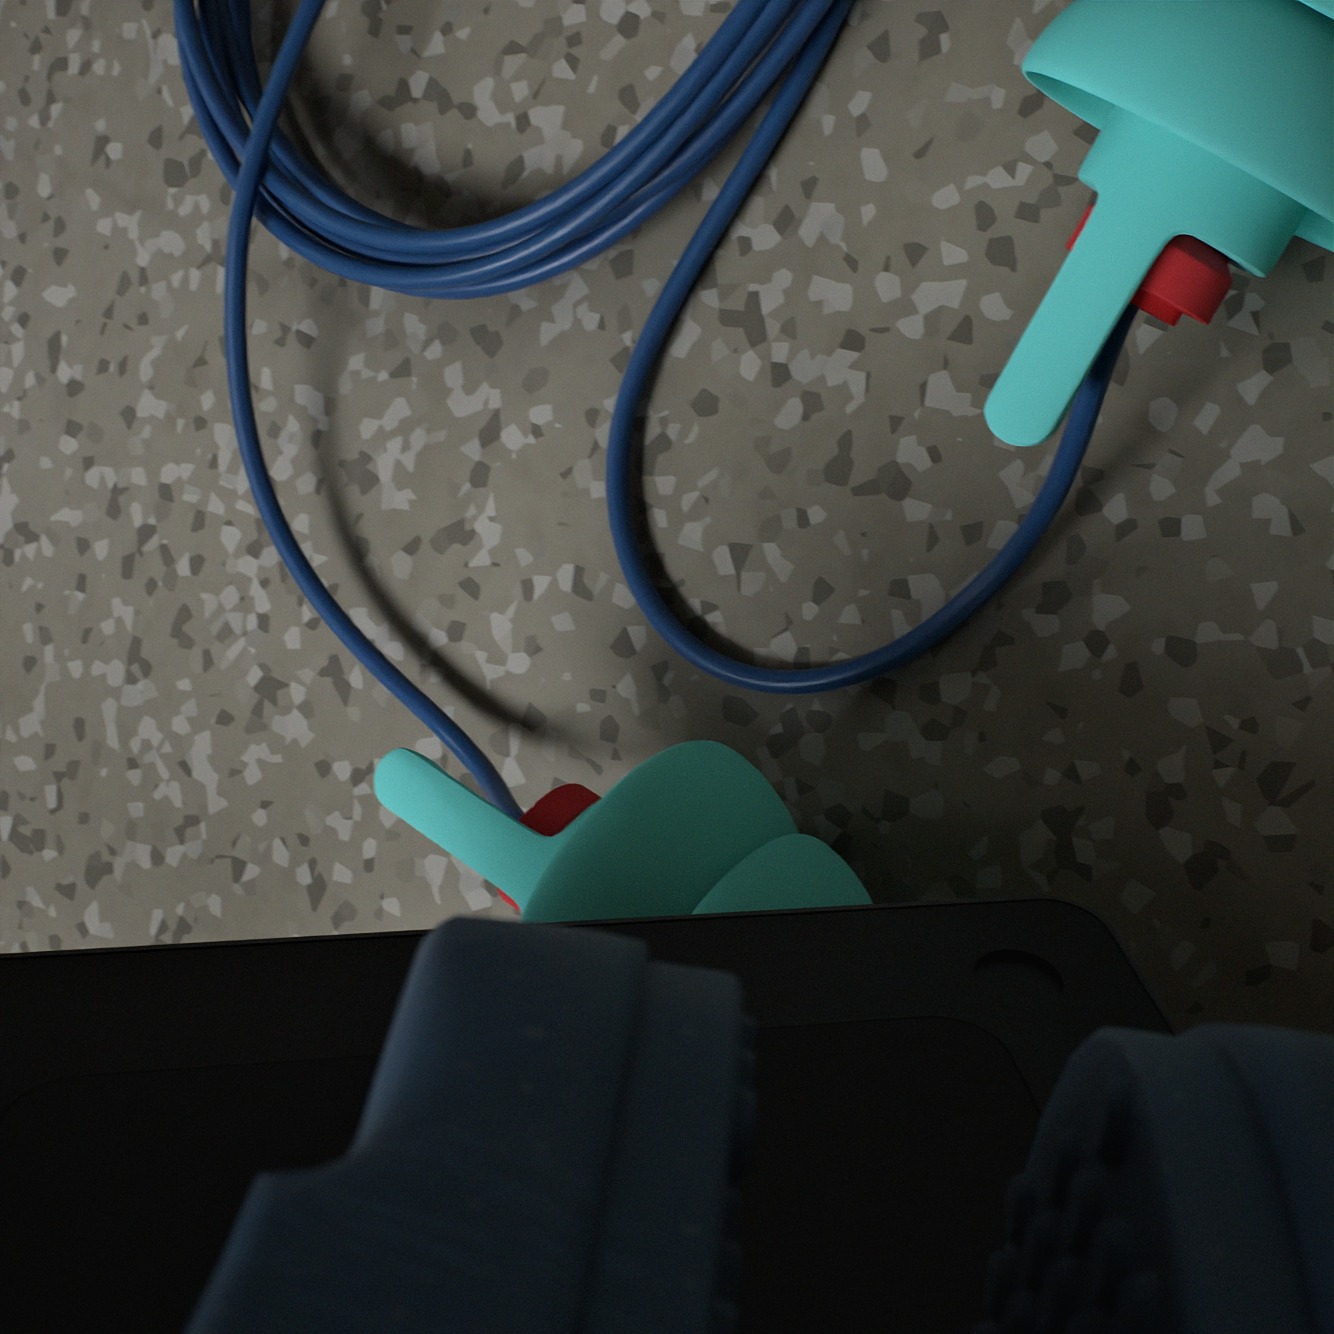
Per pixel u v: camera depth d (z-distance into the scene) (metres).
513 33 0.197
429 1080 0.057
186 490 0.217
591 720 0.189
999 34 0.171
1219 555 0.160
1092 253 0.141
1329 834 0.154
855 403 0.176
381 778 0.172
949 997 0.130
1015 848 0.167
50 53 0.231
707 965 0.131
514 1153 0.054
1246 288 0.159
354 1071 0.119
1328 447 0.156
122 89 0.224
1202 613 0.160
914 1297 0.108
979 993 0.131
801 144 0.180
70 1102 0.115
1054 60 0.138
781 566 0.180
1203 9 0.132
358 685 0.204
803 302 0.179
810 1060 0.124
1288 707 0.156
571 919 0.153
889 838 0.173
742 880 0.153
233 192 0.215
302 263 0.210
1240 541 0.159
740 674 0.178
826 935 0.135
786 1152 0.116
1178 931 0.160
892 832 0.173
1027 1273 0.073
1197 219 0.139
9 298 0.233
